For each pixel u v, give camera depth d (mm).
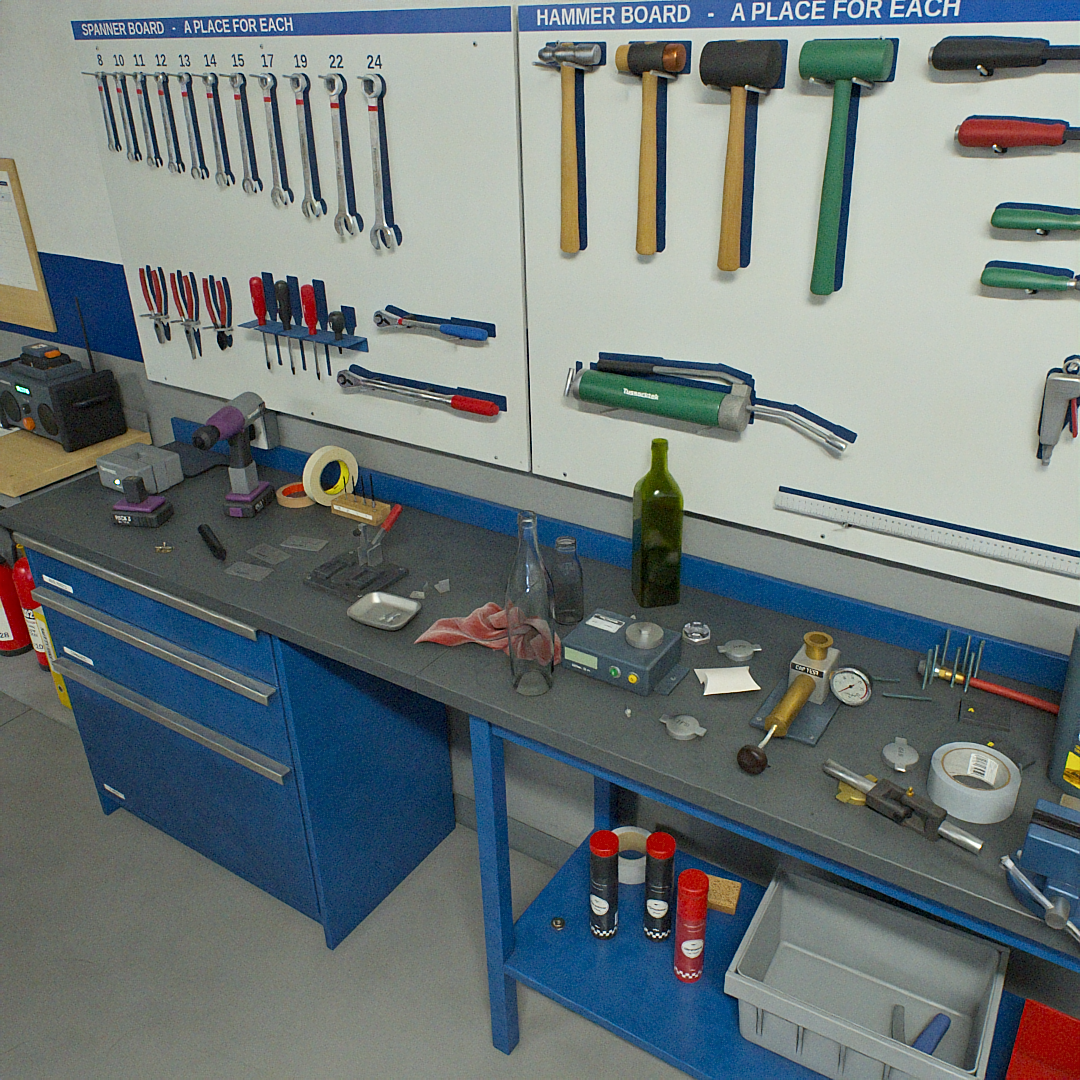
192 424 2495
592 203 1626
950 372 1422
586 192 1624
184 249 2225
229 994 2139
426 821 2435
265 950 2238
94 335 2607
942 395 1441
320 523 2118
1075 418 1329
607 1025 1768
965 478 1471
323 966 2197
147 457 2269
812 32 1343
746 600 1788
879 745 1436
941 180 1329
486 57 1625
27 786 2744
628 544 1884
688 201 1535
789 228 1466
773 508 1668
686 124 1488
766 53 1329
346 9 1774
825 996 1793
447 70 1675
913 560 1568
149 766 2366
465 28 1625
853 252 1429
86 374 2533
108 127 2176
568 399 1810
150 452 2296
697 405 1603
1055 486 1406
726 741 1452
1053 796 1335
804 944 1878
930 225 1359
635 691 1555
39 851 2525
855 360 1491
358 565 1925
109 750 2454
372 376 2061
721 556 1803
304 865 2140
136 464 2234
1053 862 1120
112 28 2070
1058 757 1338
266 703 1909
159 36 2006
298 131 1906
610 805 2135
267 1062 1996
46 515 2184
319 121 1869
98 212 2392
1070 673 1296
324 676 1984
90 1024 2082
